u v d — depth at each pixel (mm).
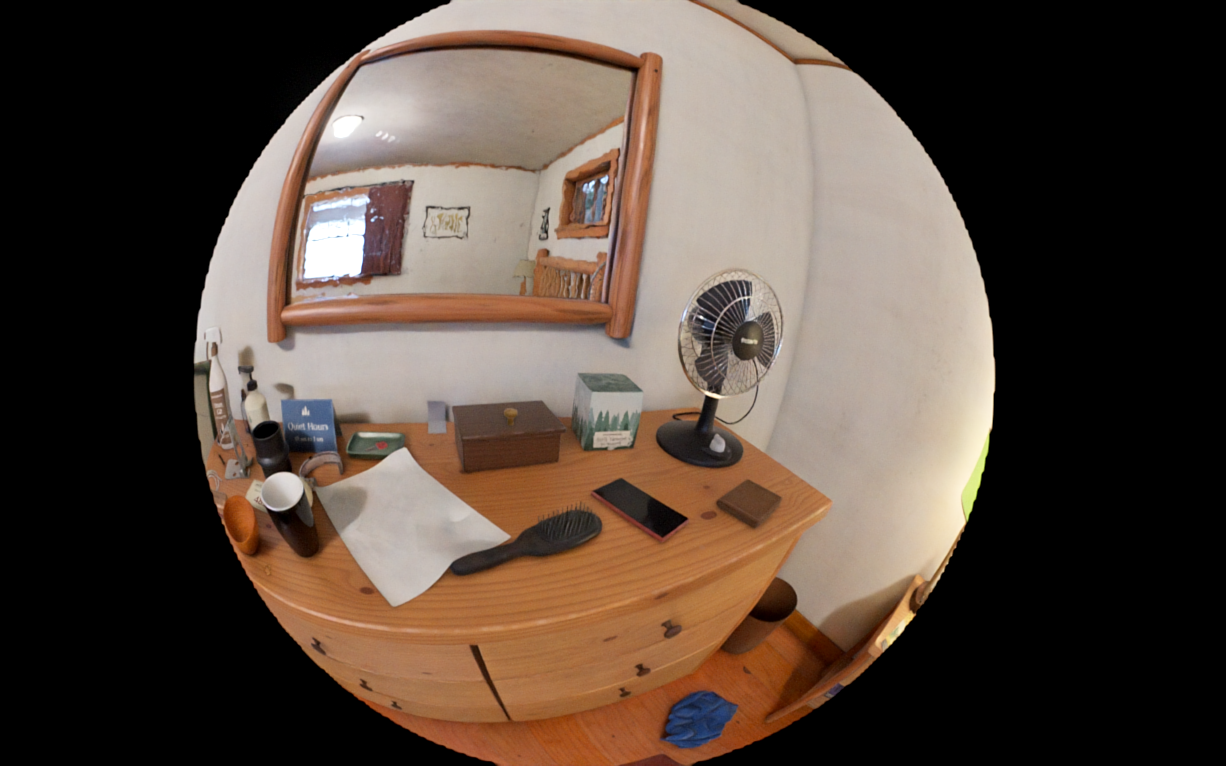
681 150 750
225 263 331
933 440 597
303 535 267
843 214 881
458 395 751
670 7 508
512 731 529
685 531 502
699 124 738
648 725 607
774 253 986
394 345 655
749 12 404
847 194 837
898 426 749
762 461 734
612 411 696
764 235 946
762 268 983
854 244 868
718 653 937
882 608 581
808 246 1049
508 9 395
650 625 452
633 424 722
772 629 830
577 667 442
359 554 332
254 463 378
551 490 572
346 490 442
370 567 320
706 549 462
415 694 338
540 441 626
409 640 258
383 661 276
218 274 317
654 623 454
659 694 761
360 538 361
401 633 250
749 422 1192
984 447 246
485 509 497
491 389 778
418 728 342
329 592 246
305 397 587
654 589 385
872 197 734
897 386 760
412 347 674
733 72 696
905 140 415
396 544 377
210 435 358
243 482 311
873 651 276
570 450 706
